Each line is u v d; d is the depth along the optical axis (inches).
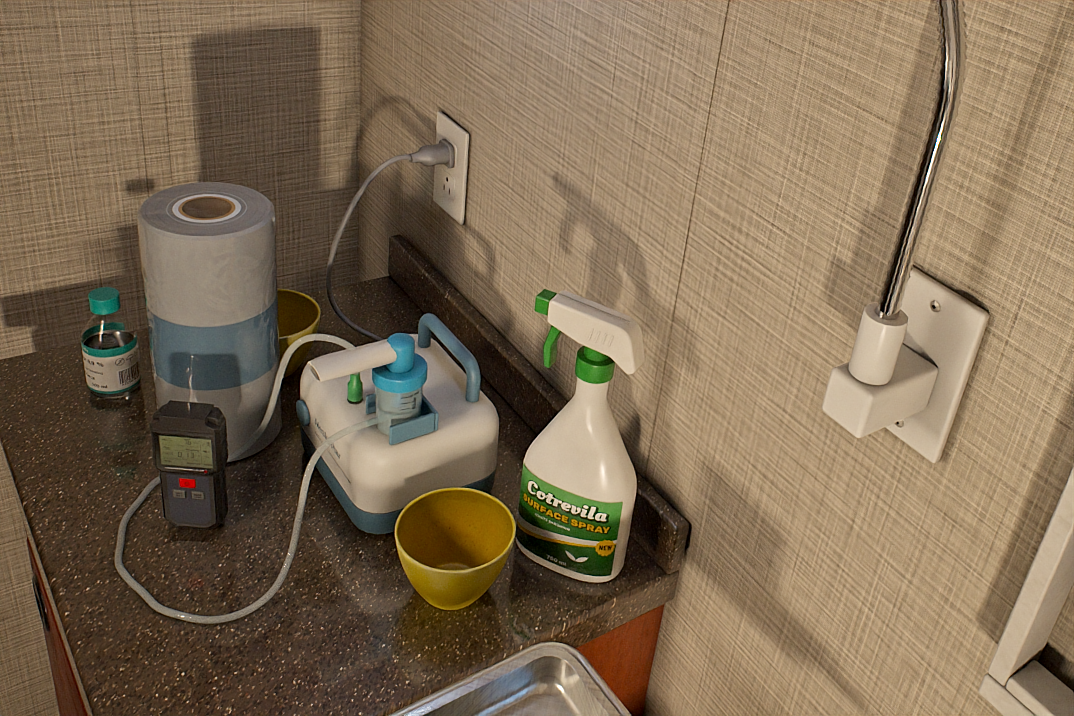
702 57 32.13
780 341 31.90
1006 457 26.11
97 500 36.97
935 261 26.68
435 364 40.29
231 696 31.07
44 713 58.83
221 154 50.38
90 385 41.38
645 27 34.13
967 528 27.54
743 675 36.79
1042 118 23.54
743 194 31.94
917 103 26.17
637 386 38.55
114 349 40.63
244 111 50.12
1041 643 25.79
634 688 41.26
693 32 32.31
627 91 35.56
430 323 39.94
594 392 34.16
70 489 37.22
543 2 38.56
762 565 34.73
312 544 36.73
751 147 31.25
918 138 26.35
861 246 28.56
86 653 31.58
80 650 31.64
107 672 31.13
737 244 32.60
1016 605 24.68
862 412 25.33
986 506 26.90
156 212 35.78
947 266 26.41
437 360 40.53
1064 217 23.59
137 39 45.57
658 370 37.21
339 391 37.96
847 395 25.61
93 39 44.51
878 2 26.52
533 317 43.72
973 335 25.70
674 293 35.58
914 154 26.55
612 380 39.82
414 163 49.96
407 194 51.27
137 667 31.43
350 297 50.84
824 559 32.23
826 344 30.36
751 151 31.29
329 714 31.06
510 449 42.82
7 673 56.13
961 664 28.62
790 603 33.96
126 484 37.85
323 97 52.34
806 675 34.02
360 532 37.57
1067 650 25.79
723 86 31.71
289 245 54.97
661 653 40.84
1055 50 22.98
